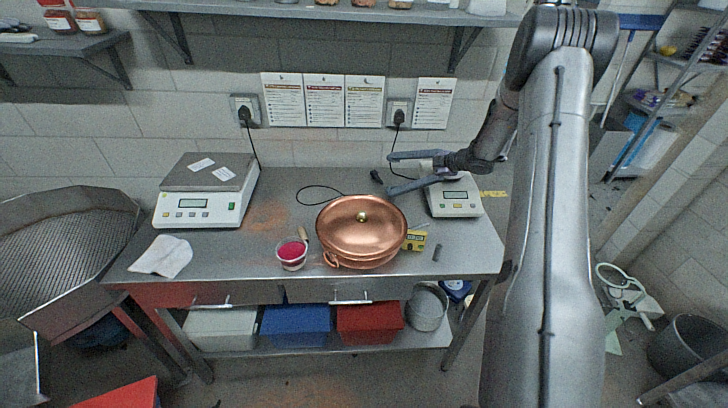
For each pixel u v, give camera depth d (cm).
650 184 297.7
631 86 280.4
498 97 61.0
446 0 86.9
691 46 242.8
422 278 95.2
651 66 269.5
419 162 131.7
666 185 170.5
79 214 130.1
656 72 272.6
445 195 115.4
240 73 110.7
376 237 91.2
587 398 28.0
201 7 77.2
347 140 131.5
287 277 90.6
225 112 119.8
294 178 128.7
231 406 138.7
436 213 111.9
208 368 140.2
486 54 112.1
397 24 103.8
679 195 167.5
